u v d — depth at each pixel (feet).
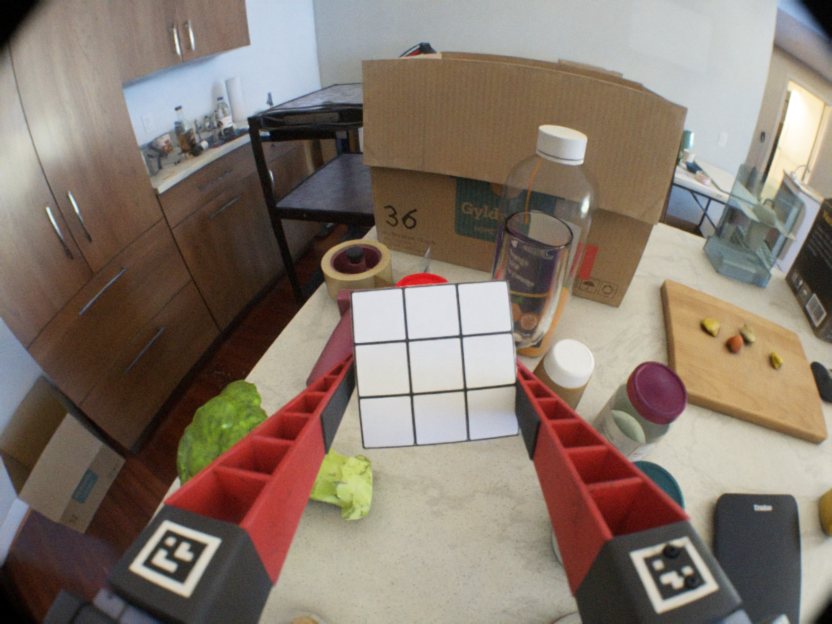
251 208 5.145
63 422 2.714
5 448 2.342
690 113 5.322
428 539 0.928
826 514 0.587
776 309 1.586
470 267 1.837
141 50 2.753
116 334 3.262
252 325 5.780
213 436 0.742
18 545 2.105
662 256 1.960
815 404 0.969
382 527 0.957
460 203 1.599
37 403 3.077
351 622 0.734
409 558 0.885
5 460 2.155
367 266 1.795
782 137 9.190
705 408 1.162
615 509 0.205
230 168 4.434
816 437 0.862
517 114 1.183
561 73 1.013
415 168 1.497
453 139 1.350
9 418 2.580
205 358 5.201
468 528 0.949
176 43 3.131
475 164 1.381
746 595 0.535
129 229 3.140
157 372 4.021
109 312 3.111
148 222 3.388
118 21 2.143
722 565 0.652
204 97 5.090
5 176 1.374
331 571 0.848
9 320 1.768
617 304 1.600
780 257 1.627
